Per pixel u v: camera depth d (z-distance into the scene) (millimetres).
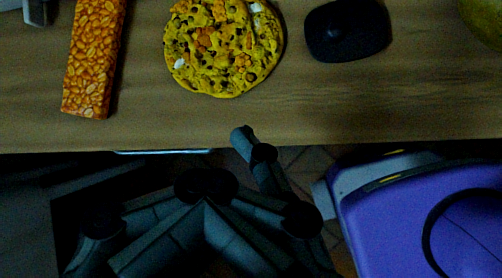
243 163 1151
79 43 250
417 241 431
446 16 218
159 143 260
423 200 426
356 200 457
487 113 218
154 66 257
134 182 1227
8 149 287
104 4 244
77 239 1097
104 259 91
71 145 275
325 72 235
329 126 237
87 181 852
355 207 446
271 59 234
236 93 240
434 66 222
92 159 1252
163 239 94
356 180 846
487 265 317
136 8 256
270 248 97
